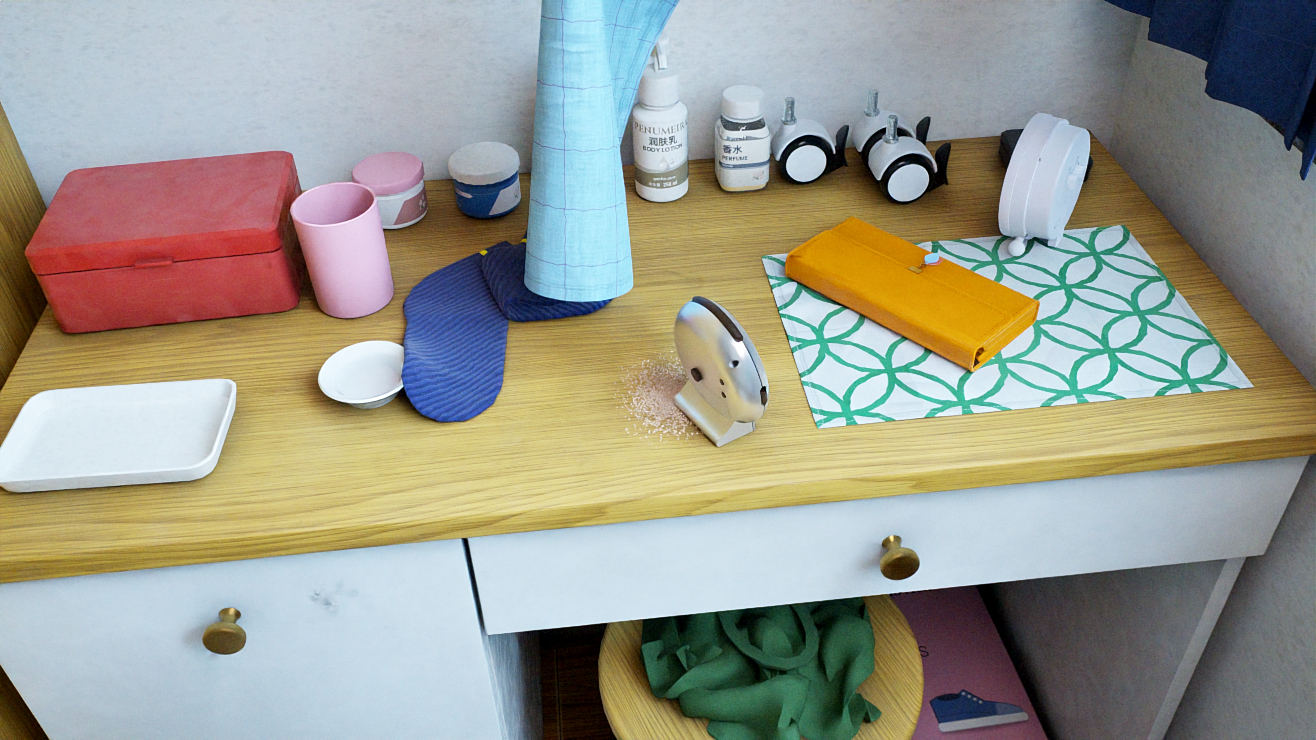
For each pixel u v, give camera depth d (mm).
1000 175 1110
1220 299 941
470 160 1061
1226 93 781
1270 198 935
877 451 812
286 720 929
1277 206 927
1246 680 1034
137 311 943
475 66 1074
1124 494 859
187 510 788
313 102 1080
